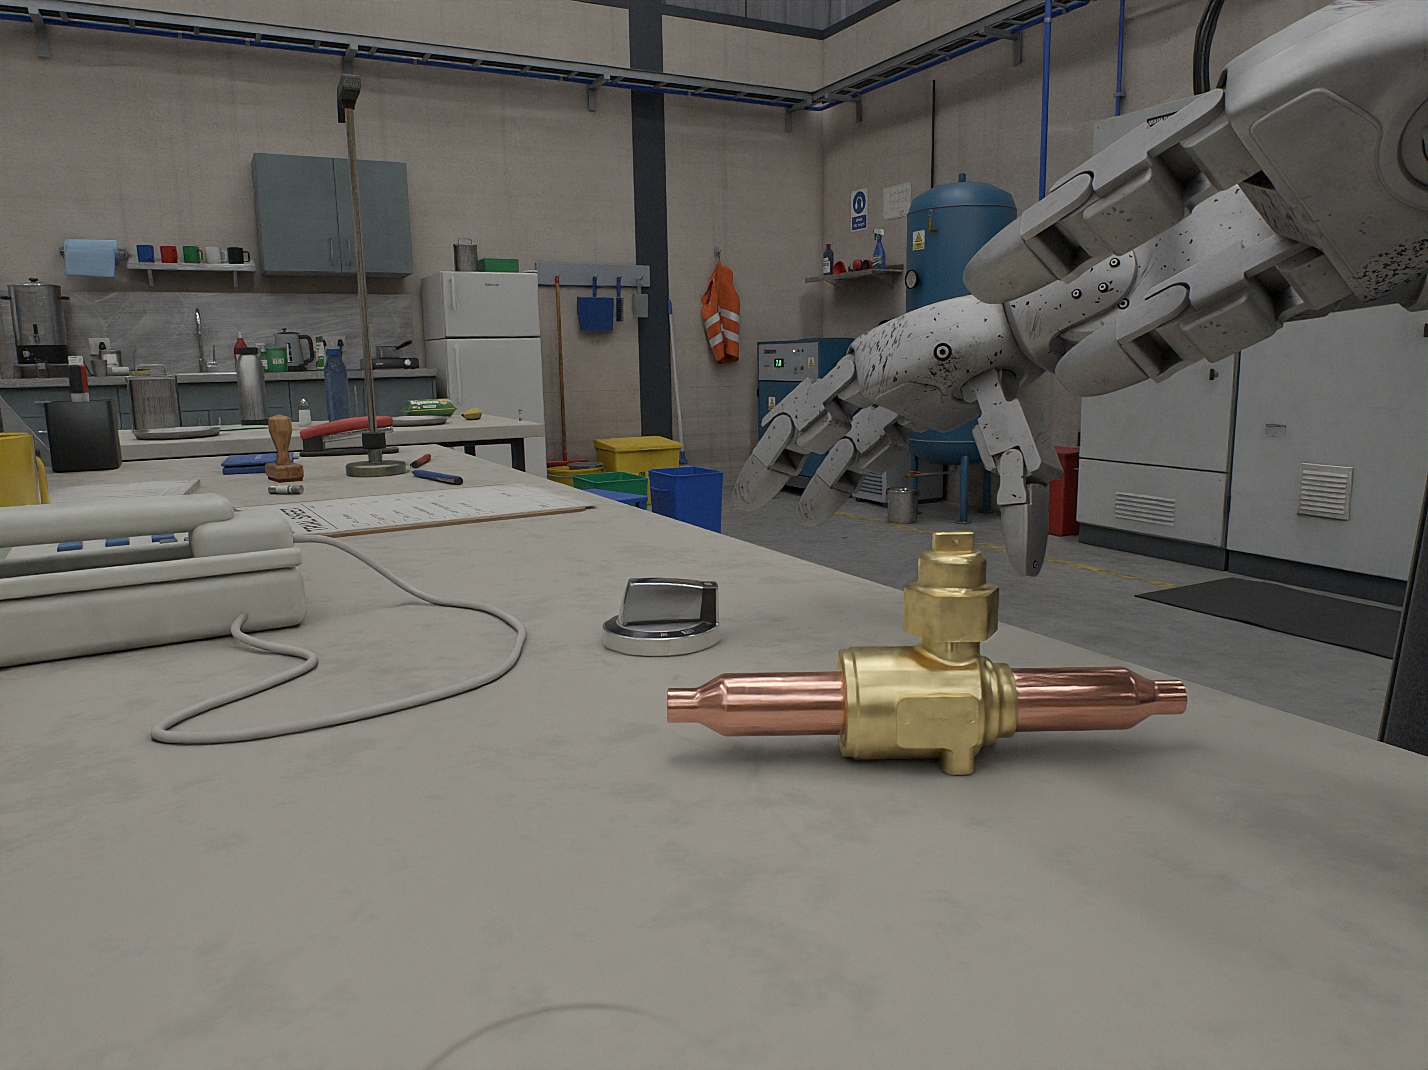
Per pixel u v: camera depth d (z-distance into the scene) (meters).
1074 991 0.216
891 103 6.439
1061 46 5.172
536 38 6.094
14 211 4.991
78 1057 0.199
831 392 0.485
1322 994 0.213
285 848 0.287
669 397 6.889
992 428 0.456
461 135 5.972
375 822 0.302
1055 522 5.067
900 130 6.387
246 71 5.385
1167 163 0.311
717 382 7.052
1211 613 3.508
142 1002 0.217
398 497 1.013
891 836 0.288
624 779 0.331
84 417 1.360
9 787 0.331
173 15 4.970
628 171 6.504
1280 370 3.855
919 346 0.457
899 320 0.465
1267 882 0.258
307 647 0.492
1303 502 3.812
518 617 0.543
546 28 6.113
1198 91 4.247
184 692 0.426
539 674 0.444
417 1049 0.201
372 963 0.231
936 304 0.460
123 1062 0.198
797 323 7.291
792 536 5.197
